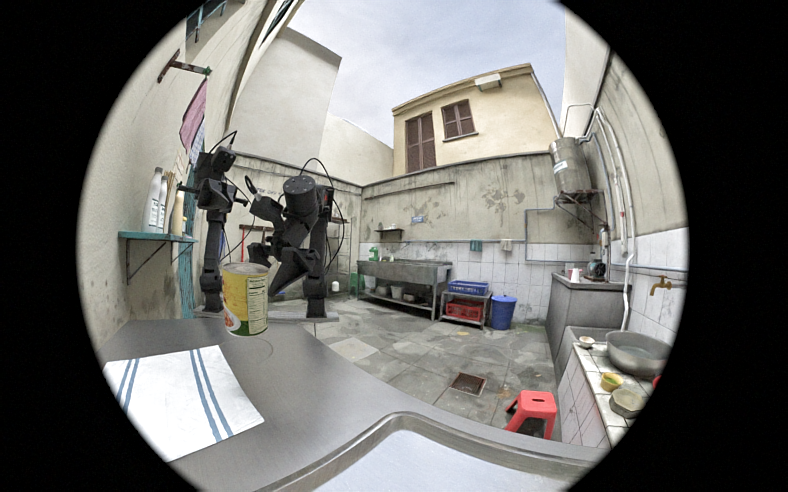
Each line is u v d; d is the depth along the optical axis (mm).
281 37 2365
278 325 506
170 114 327
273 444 122
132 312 243
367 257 4319
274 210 270
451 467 106
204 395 151
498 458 99
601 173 1038
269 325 493
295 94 3129
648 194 413
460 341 1851
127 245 241
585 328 860
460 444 135
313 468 95
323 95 3688
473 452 120
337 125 4133
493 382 1045
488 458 105
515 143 3282
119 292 191
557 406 587
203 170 269
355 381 294
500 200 2440
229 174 2277
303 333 481
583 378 458
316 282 562
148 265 400
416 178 3490
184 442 63
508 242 2328
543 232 1998
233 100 1614
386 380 1213
